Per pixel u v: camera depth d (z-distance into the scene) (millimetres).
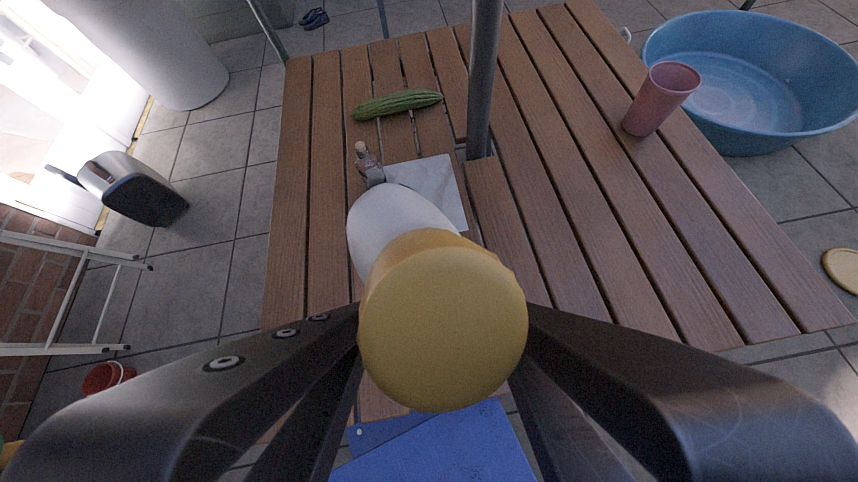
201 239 1364
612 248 409
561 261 407
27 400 1091
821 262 1060
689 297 371
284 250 458
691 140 477
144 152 1672
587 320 63
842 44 1535
